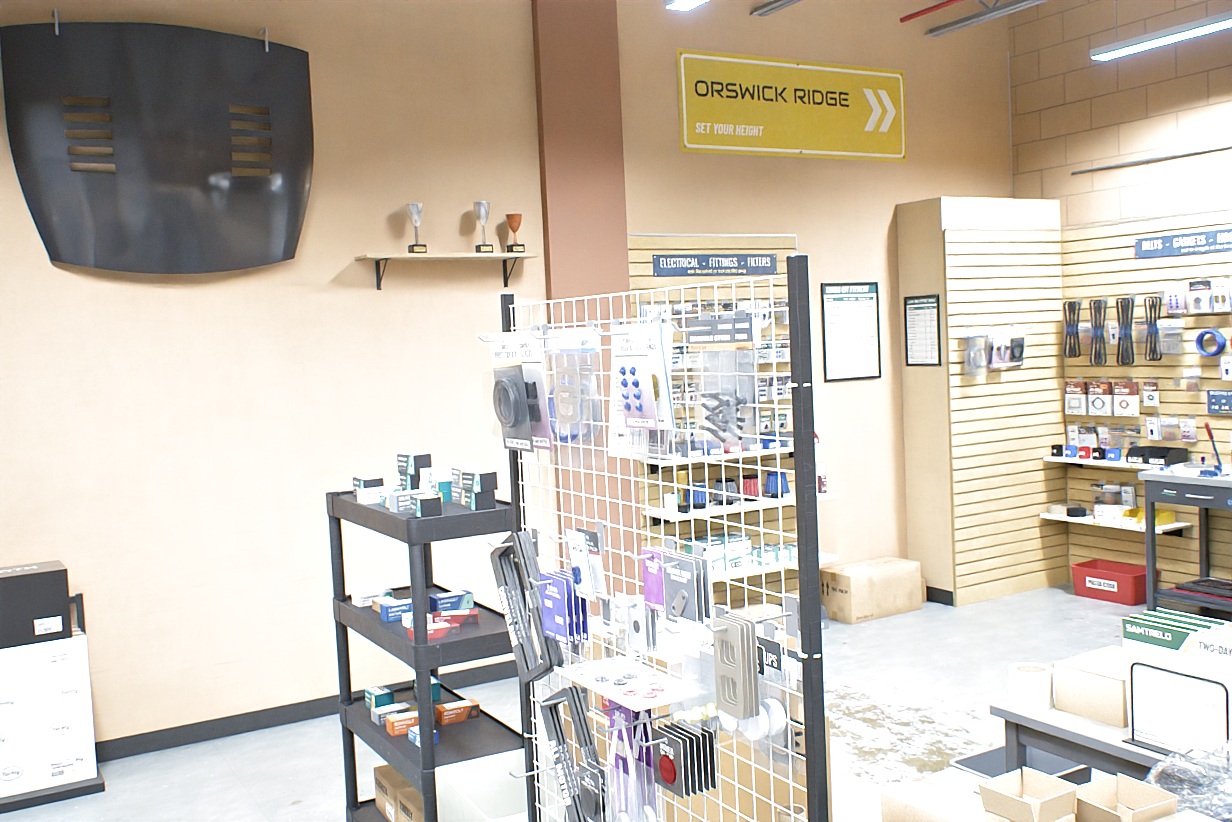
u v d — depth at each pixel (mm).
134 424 5353
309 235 5731
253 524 5636
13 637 4831
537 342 2481
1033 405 7769
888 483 7700
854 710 5550
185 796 4865
